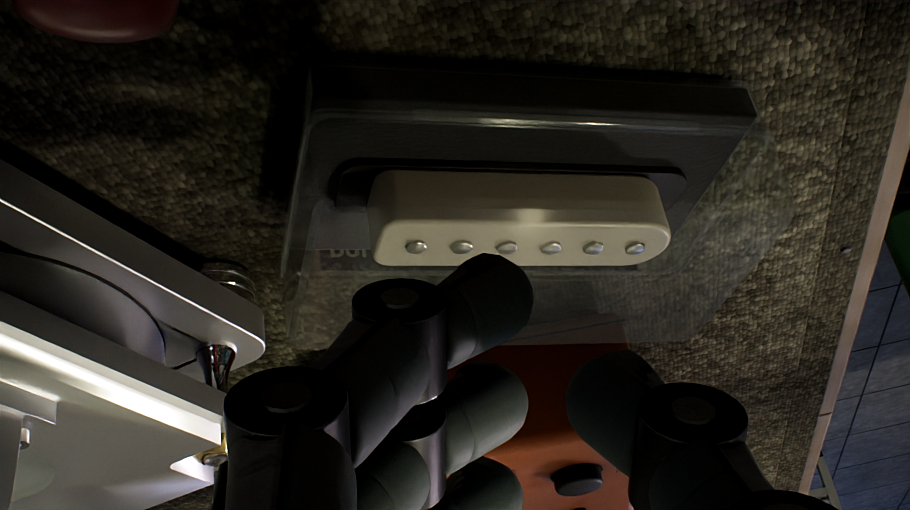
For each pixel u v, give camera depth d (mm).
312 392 123
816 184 284
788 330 361
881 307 2244
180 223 256
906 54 242
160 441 235
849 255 322
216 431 242
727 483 137
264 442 115
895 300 2226
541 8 212
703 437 146
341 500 110
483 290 151
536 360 311
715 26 224
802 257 318
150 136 227
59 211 218
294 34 208
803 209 294
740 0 218
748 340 363
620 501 352
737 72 238
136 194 244
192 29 203
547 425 300
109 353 215
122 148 229
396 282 150
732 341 362
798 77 243
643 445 151
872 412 2801
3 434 198
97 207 245
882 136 269
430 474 152
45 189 216
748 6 220
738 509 132
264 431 116
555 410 302
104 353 213
